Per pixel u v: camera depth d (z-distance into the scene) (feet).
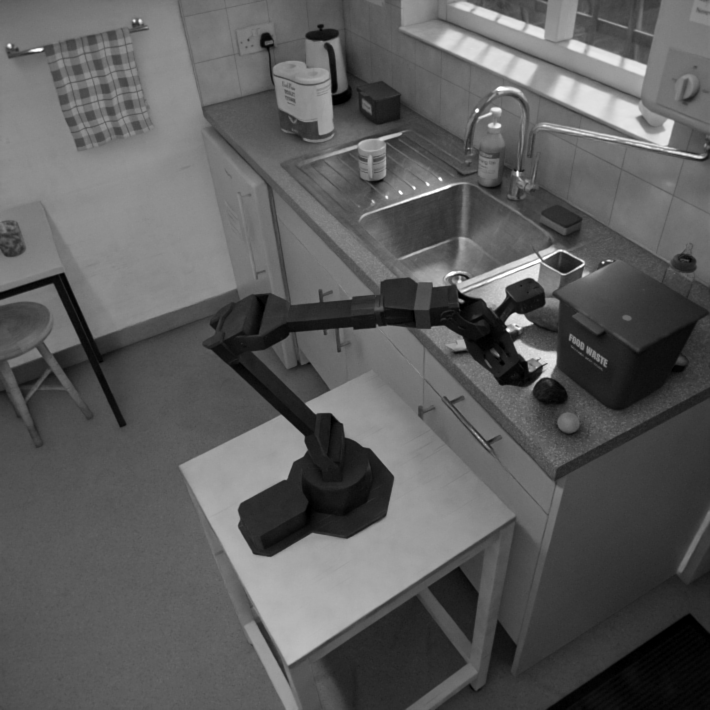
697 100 3.499
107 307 8.812
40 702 5.722
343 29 8.113
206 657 5.917
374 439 4.346
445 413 4.907
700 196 4.454
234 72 7.781
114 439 7.967
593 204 5.386
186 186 8.351
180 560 6.671
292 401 3.548
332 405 4.603
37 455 7.858
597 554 4.766
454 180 6.059
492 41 6.411
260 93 8.055
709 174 4.333
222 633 6.073
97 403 8.453
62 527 7.066
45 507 7.279
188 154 8.120
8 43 6.568
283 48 7.894
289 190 6.145
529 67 5.820
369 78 8.014
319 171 6.402
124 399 8.474
